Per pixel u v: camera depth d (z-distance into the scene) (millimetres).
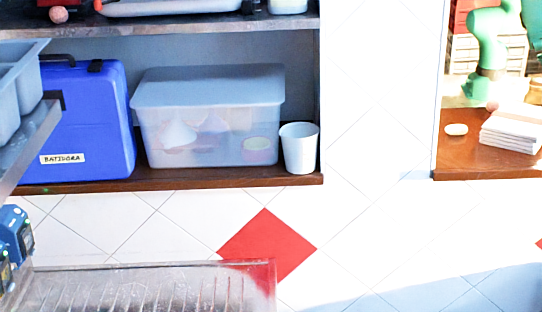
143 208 1758
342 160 1686
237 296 1699
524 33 3529
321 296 1892
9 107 999
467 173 1679
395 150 1672
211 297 1700
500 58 2757
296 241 1804
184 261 1824
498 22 2684
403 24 1521
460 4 3457
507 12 2674
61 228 1789
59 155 1667
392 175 1706
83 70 1605
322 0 1495
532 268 1839
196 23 1511
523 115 1824
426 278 1859
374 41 1540
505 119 1808
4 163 941
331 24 1521
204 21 1519
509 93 2902
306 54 1895
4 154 966
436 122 1634
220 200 1745
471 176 1683
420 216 1764
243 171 1725
